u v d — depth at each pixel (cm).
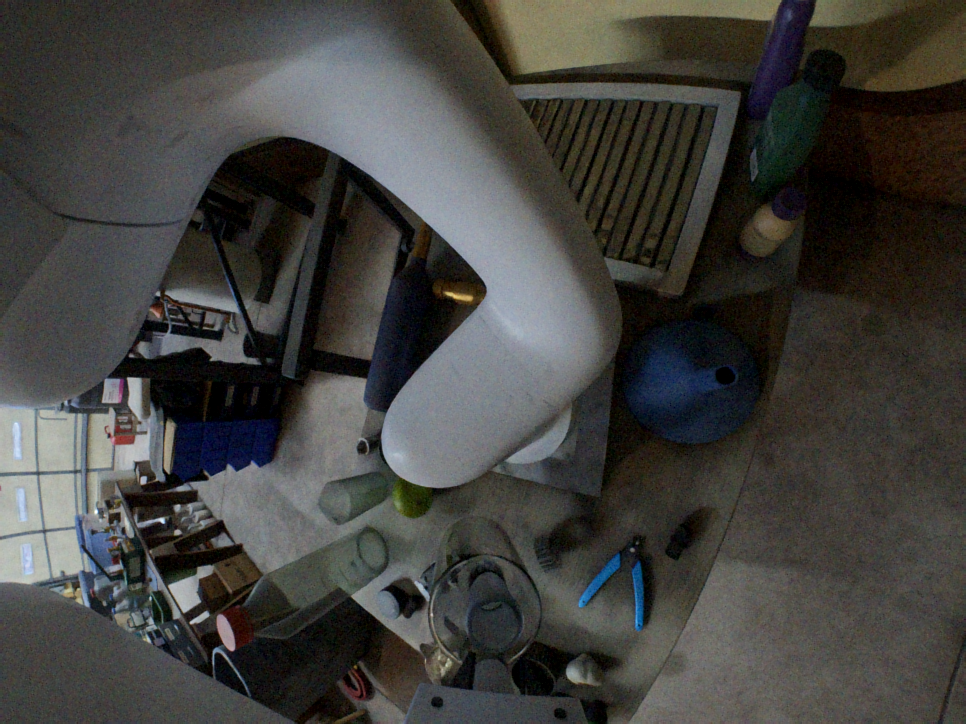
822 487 77.6
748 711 73.1
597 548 37.6
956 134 47.5
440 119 5.9
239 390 197.8
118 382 290.4
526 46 80.0
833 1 37.7
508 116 6.6
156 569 160.3
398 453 17.1
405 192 8.4
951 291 60.2
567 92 43.1
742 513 87.7
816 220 83.9
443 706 12.2
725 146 33.0
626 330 38.8
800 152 24.0
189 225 295.5
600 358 14.3
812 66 16.6
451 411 15.7
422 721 11.1
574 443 38.6
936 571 55.7
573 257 9.7
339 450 169.8
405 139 6.3
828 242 82.0
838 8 38.2
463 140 6.3
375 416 56.5
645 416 35.0
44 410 320.1
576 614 37.7
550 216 8.4
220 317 254.4
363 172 85.2
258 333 190.4
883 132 54.5
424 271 49.6
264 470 202.4
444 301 52.0
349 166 81.4
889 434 68.9
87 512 383.7
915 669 55.4
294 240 211.2
